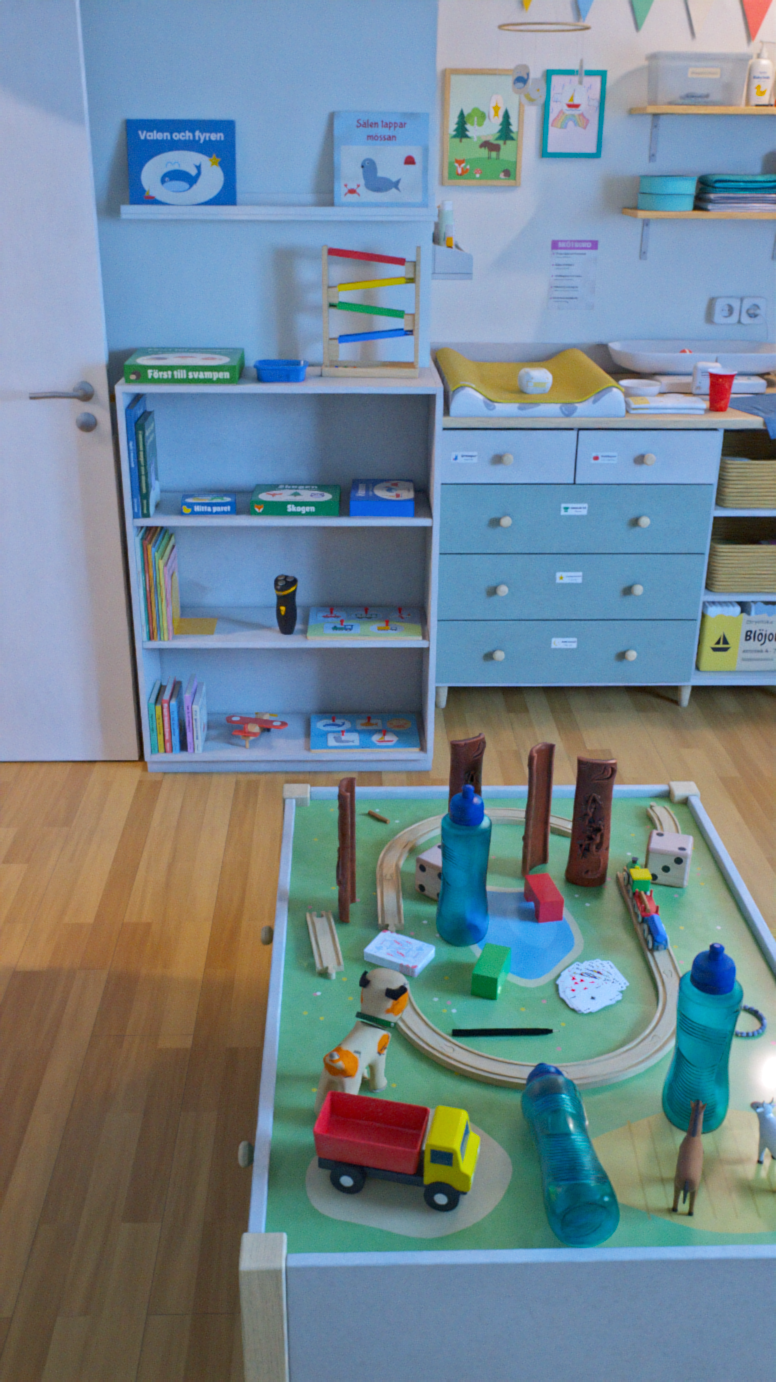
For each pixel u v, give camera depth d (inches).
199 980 100.89
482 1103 62.78
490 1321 54.55
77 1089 89.24
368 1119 58.77
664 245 152.79
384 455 129.81
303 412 127.70
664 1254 53.51
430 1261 53.07
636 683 147.37
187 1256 76.03
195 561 133.95
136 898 111.64
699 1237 55.23
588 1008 69.44
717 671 148.74
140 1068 91.31
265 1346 54.43
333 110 117.02
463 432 133.72
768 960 73.79
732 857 118.97
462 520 137.78
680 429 145.17
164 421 127.64
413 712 142.18
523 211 150.67
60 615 128.46
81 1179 81.55
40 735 134.06
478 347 156.33
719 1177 58.44
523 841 80.99
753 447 151.36
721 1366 56.22
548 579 140.96
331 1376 55.70
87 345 117.36
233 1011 97.35
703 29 143.14
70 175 111.22
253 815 125.48
